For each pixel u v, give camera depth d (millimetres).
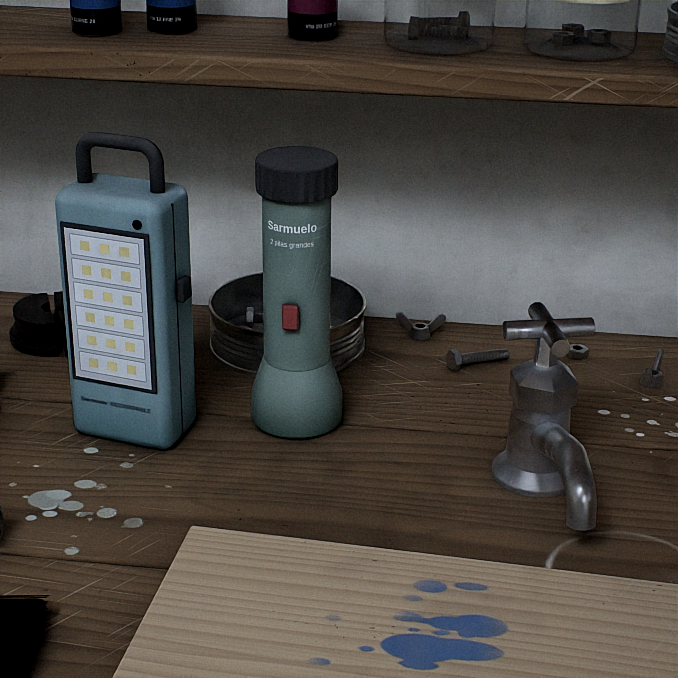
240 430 846
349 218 993
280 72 814
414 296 1013
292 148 800
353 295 973
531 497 778
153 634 625
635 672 605
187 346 815
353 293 972
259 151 980
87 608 678
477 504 771
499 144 953
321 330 817
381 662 609
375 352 951
